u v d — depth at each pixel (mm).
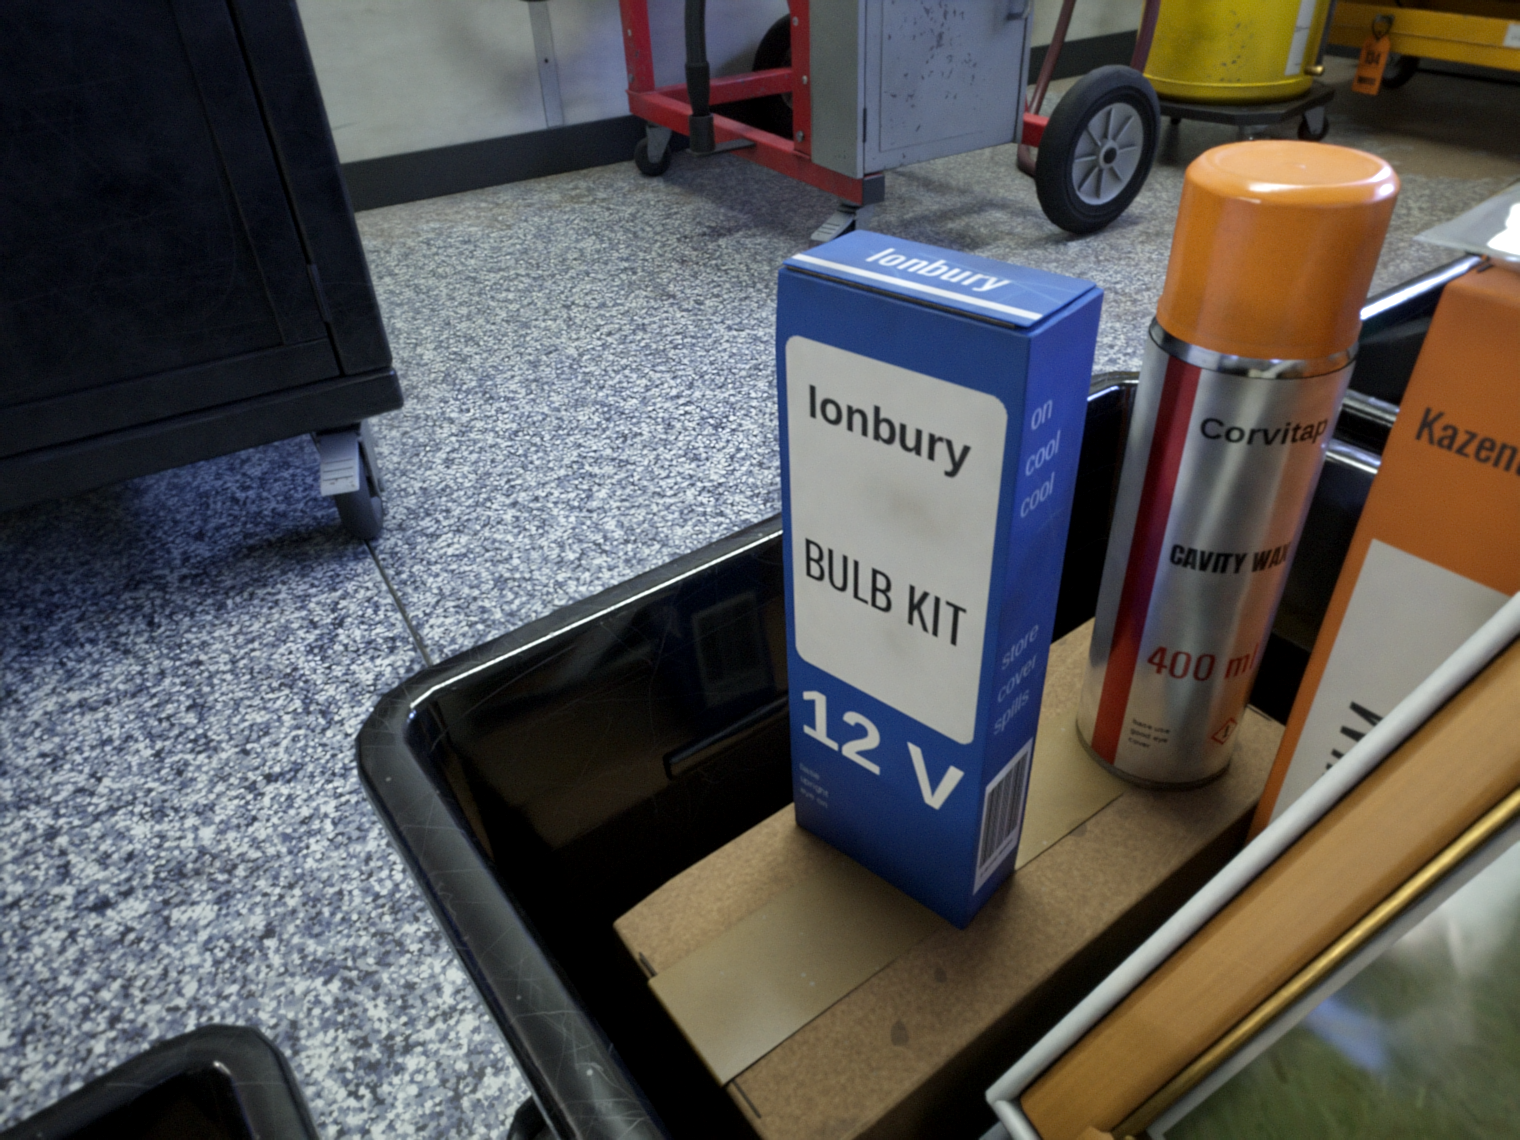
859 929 388
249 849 710
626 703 396
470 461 1144
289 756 781
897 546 312
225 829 725
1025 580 302
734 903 402
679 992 370
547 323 1463
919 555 308
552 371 1330
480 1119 553
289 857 703
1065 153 1553
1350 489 444
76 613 942
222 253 827
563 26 1989
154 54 743
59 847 718
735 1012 363
